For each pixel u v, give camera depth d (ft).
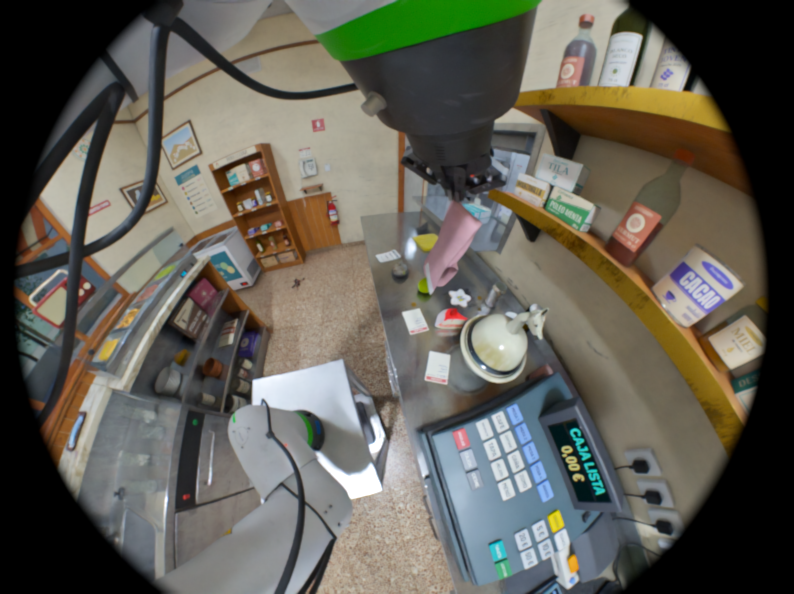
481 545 0.325
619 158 0.430
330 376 1.625
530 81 0.700
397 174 6.454
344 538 1.425
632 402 0.497
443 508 0.598
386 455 1.945
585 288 1.061
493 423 0.867
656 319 0.266
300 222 7.014
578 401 0.604
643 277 0.454
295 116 3.679
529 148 1.277
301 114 3.694
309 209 6.688
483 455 0.744
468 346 1.391
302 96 0.235
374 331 5.261
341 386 1.556
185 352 1.914
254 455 0.513
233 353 3.018
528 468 0.583
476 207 3.253
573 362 1.203
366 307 5.928
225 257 5.182
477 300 2.287
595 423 0.780
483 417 0.917
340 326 5.385
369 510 1.946
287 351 4.682
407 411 1.363
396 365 1.692
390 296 2.364
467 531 0.417
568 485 0.386
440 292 2.405
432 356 1.747
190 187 3.721
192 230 5.006
